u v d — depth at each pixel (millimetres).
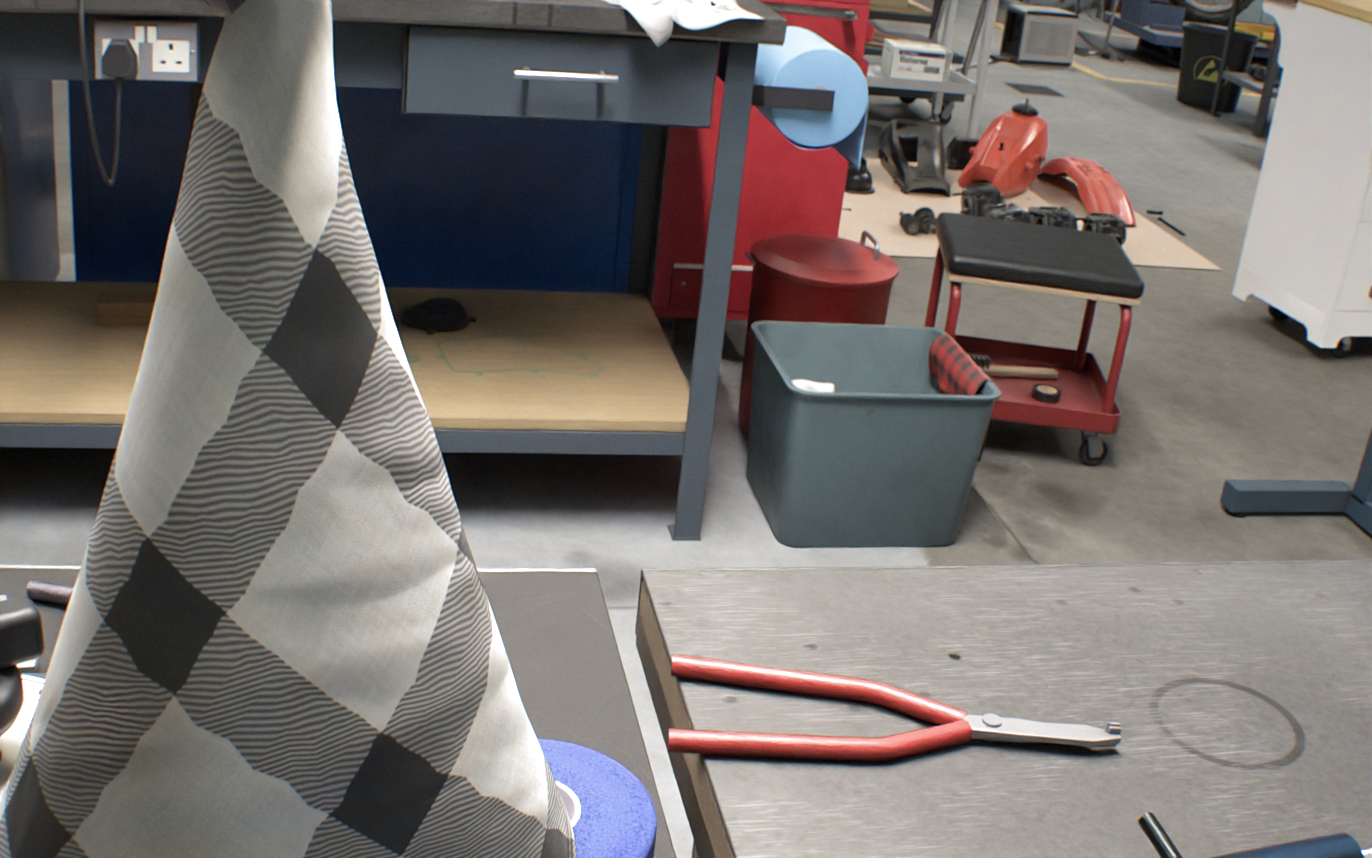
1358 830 551
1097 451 3057
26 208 3011
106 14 2088
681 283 3231
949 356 2740
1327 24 3685
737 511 2736
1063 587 708
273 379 257
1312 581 738
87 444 2343
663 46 2221
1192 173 5766
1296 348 3933
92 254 2960
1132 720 609
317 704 275
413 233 3072
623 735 569
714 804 543
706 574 687
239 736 272
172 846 275
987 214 4467
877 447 2562
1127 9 8367
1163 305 4139
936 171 4994
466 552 294
